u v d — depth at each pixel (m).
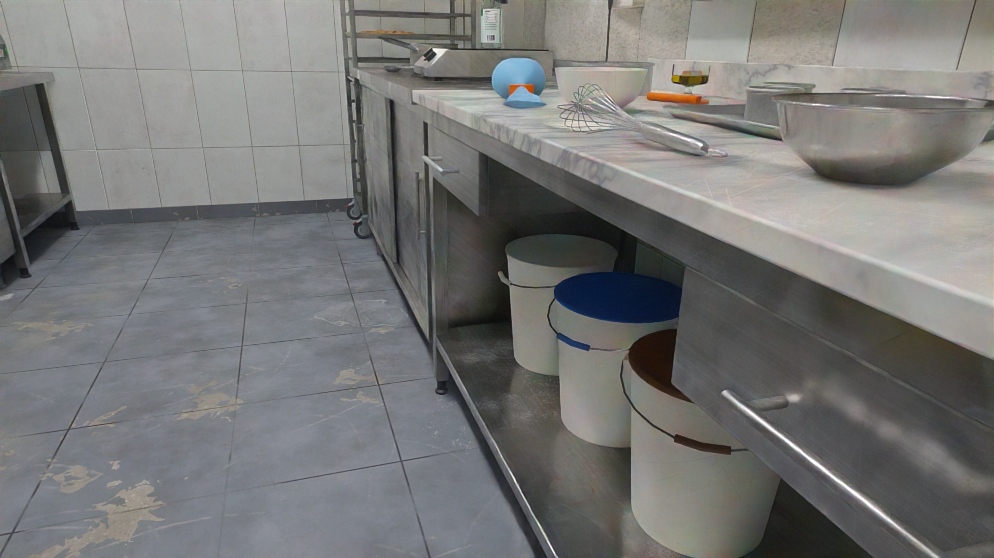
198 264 3.076
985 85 0.999
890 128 0.543
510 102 1.259
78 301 2.631
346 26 3.710
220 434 1.765
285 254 3.239
